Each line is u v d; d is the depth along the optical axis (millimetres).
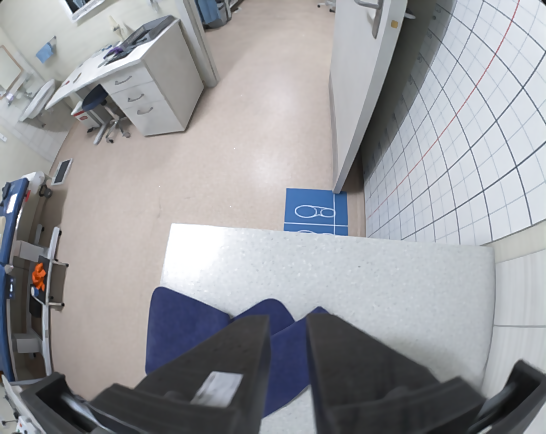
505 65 133
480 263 249
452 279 250
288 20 2041
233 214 1282
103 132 1670
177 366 59
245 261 287
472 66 224
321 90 1527
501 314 201
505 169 214
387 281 262
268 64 1692
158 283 1204
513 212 202
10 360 542
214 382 52
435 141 444
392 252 272
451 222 392
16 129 940
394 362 54
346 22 658
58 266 1315
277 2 2381
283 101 1514
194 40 1155
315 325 90
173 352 256
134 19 852
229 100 1572
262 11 2237
